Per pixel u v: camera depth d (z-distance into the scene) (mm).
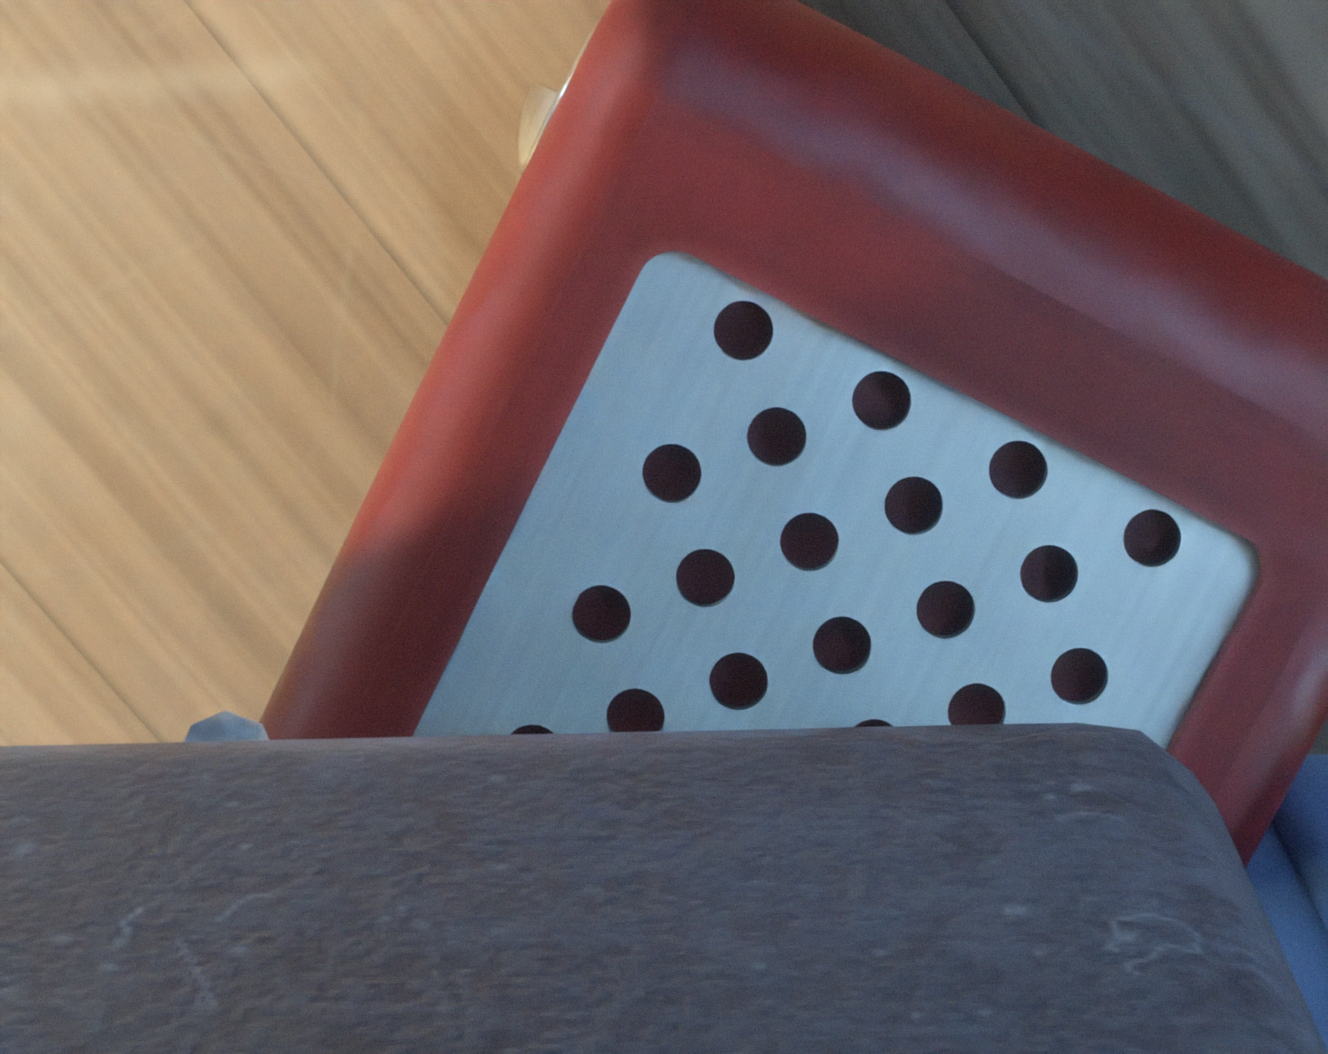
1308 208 140
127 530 159
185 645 162
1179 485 117
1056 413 116
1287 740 120
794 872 59
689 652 118
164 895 58
